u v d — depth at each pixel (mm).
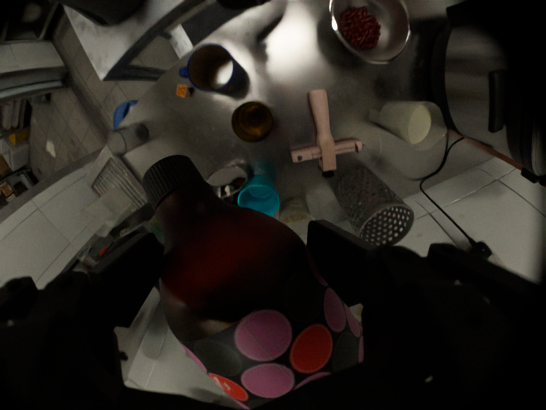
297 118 331
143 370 386
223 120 357
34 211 588
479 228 191
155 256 70
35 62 539
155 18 219
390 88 245
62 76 835
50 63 666
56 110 1074
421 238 291
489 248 133
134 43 254
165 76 302
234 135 375
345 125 319
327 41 223
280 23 217
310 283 60
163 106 347
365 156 350
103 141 1276
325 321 54
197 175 94
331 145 315
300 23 211
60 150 1384
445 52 125
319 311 55
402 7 109
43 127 1198
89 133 1232
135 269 52
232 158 411
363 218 275
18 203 504
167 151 420
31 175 1761
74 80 902
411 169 338
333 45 225
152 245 68
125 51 263
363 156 351
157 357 416
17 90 504
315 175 405
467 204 242
